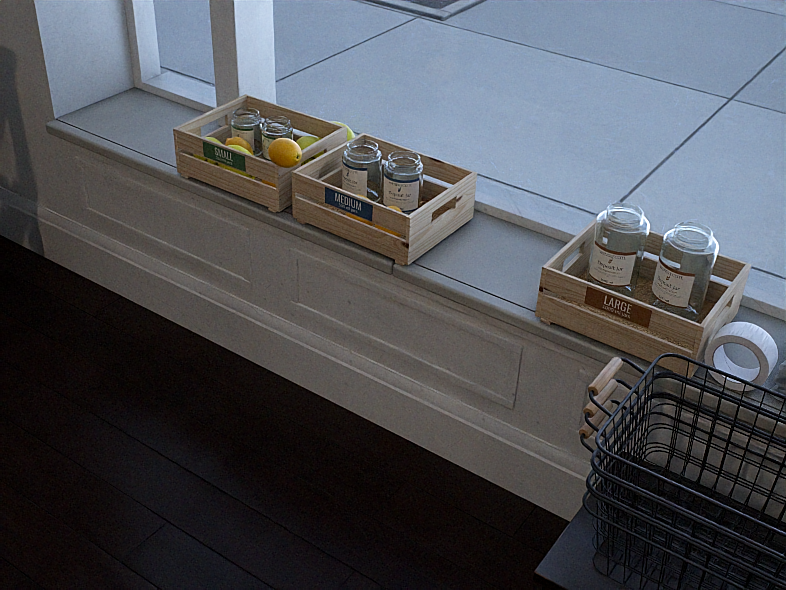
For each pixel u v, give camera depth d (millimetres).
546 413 1920
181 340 2448
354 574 1864
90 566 1857
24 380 2299
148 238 2426
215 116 2241
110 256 2544
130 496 2008
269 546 1913
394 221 1888
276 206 2074
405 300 1995
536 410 1932
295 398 2280
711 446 1559
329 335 2199
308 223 2054
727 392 1641
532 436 1967
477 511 2008
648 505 1570
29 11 2297
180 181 2203
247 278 2267
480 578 1867
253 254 2225
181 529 1941
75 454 2103
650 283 1880
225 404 2254
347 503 2014
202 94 2537
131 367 2353
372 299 2062
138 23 2510
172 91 2545
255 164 2051
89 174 2460
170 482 2045
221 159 2102
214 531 1939
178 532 1934
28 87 2441
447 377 2027
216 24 2277
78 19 2390
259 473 2075
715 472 1745
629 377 1742
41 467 2068
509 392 1942
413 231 1889
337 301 2130
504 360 1920
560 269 1794
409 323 2030
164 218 2361
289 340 2264
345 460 2117
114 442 2138
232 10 2227
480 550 1923
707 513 1617
